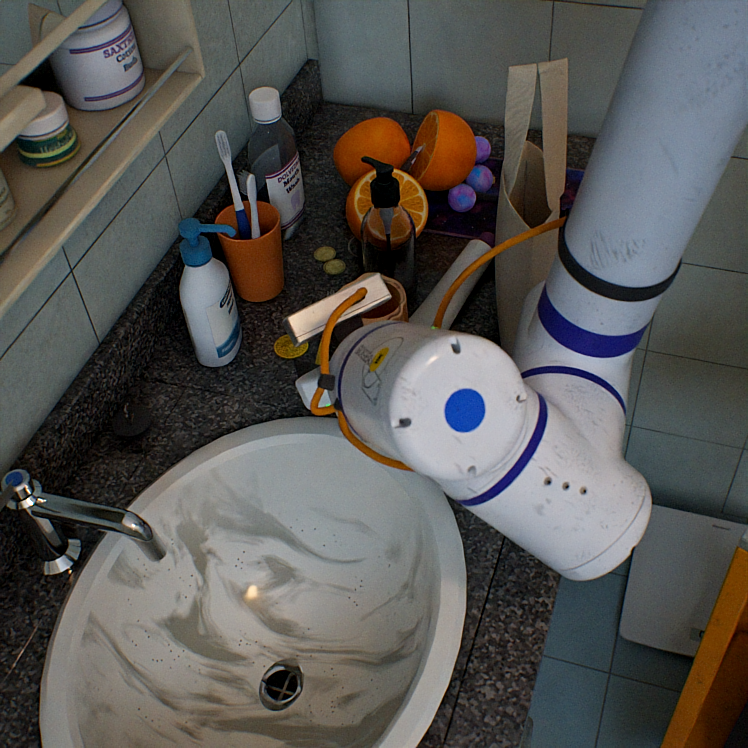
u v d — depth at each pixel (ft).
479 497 2.236
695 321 5.134
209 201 3.857
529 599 2.818
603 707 5.360
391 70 4.647
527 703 2.605
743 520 6.127
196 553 3.273
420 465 2.094
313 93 4.585
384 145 3.960
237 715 3.103
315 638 3.270
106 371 3.312
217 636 3.247
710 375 5.371
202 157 3.790
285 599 3.341
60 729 2.597
